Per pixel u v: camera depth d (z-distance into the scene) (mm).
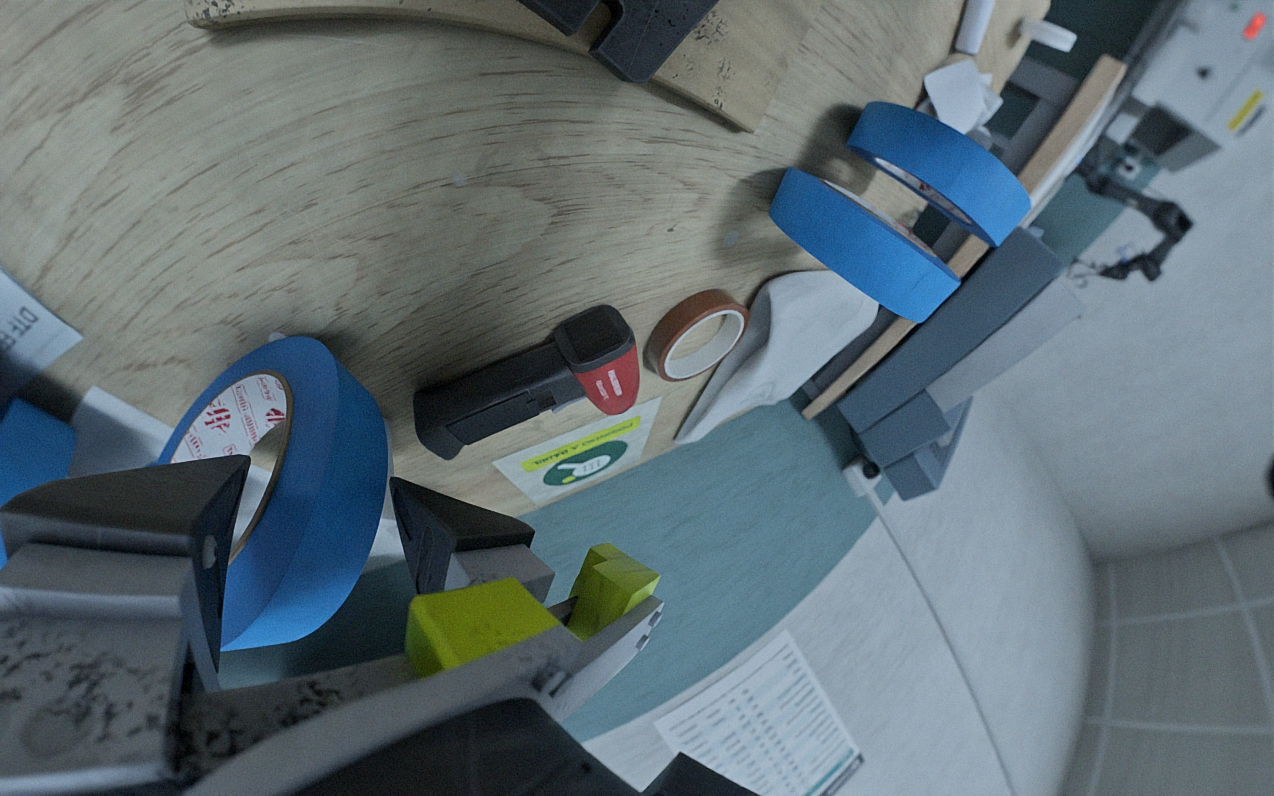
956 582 452
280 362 62
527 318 148
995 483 654
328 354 69
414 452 182
